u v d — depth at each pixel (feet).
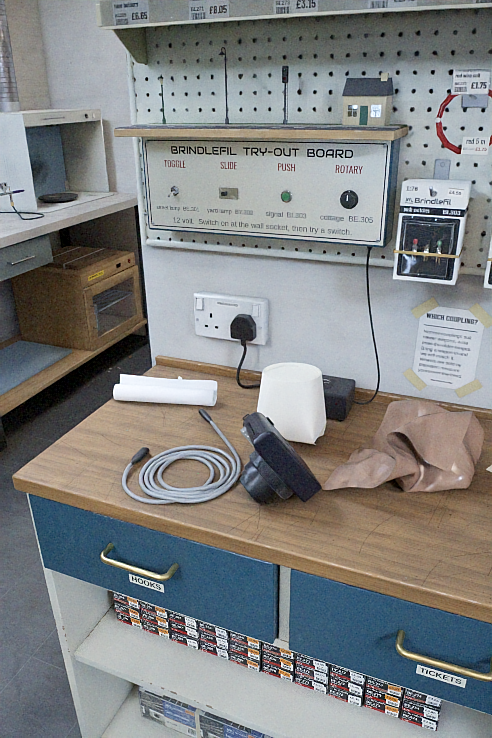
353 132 2.601
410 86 2.801
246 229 3.207
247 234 3.216
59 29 9.910
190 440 3.231
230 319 3.699
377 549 2.441
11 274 7.675
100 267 9.748
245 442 3.205
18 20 9.560
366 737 3.104
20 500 7.096
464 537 2.496
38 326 10.090
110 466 3.016
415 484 2.793
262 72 3.037
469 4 2.217
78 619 3.607
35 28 9.928
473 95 2.475
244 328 3.605
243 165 3.068
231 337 3.668
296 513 2.660
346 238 3.015
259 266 3.584
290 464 2.571
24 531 6.588
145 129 2.976
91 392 9.649
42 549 3.133
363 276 3.359
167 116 3.332
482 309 3.170
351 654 2.557
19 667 4.999
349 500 2.738
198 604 2.817
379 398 3.573
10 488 7.316
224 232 3.264
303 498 2.616
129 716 4.222
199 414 3.490
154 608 3.622
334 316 3.527
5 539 6.470
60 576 3.367
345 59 2.862
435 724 3.100
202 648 3.605
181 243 3.624
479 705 2.394
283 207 3.077
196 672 3.482
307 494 2.614
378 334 3.466
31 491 2.942
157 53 3.206
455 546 2.447
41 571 6.027
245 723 3.215
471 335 3.252
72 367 9.312
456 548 2.436
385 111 2.734
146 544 2.784
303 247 3.338
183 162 3.189
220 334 3.773
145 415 3.488
